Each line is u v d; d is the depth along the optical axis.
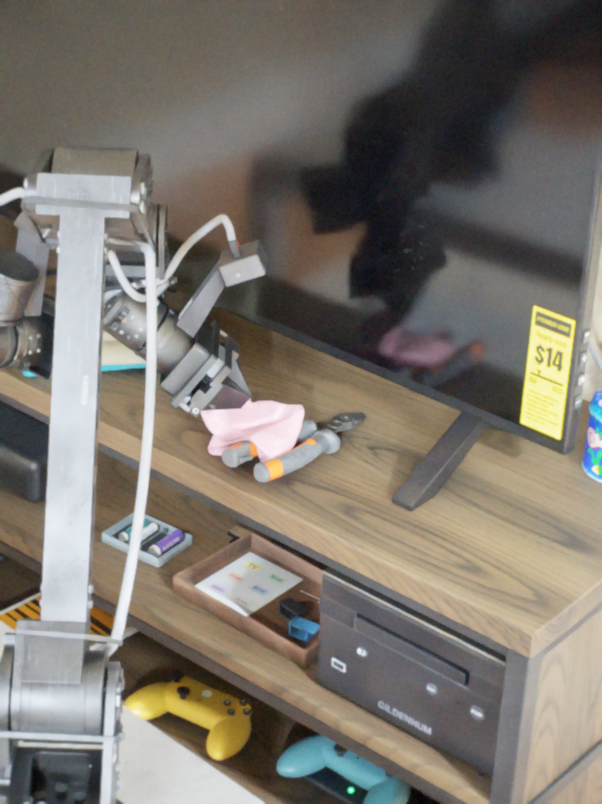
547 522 1.888
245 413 1.973
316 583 2.155
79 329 1.381
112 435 2.019
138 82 2.093
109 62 2.111
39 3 2.151
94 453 1.382
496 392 1.917
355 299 1.998
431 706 1.895
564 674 1.840
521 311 1.859
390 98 1.869
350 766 2.169
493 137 1.805
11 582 2.527
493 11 1.753
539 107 1.758
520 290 1.850
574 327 1.824
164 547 2.186
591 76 1.710
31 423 2.321
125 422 2.024
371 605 1.898
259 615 2.097
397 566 1.811
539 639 1.737
